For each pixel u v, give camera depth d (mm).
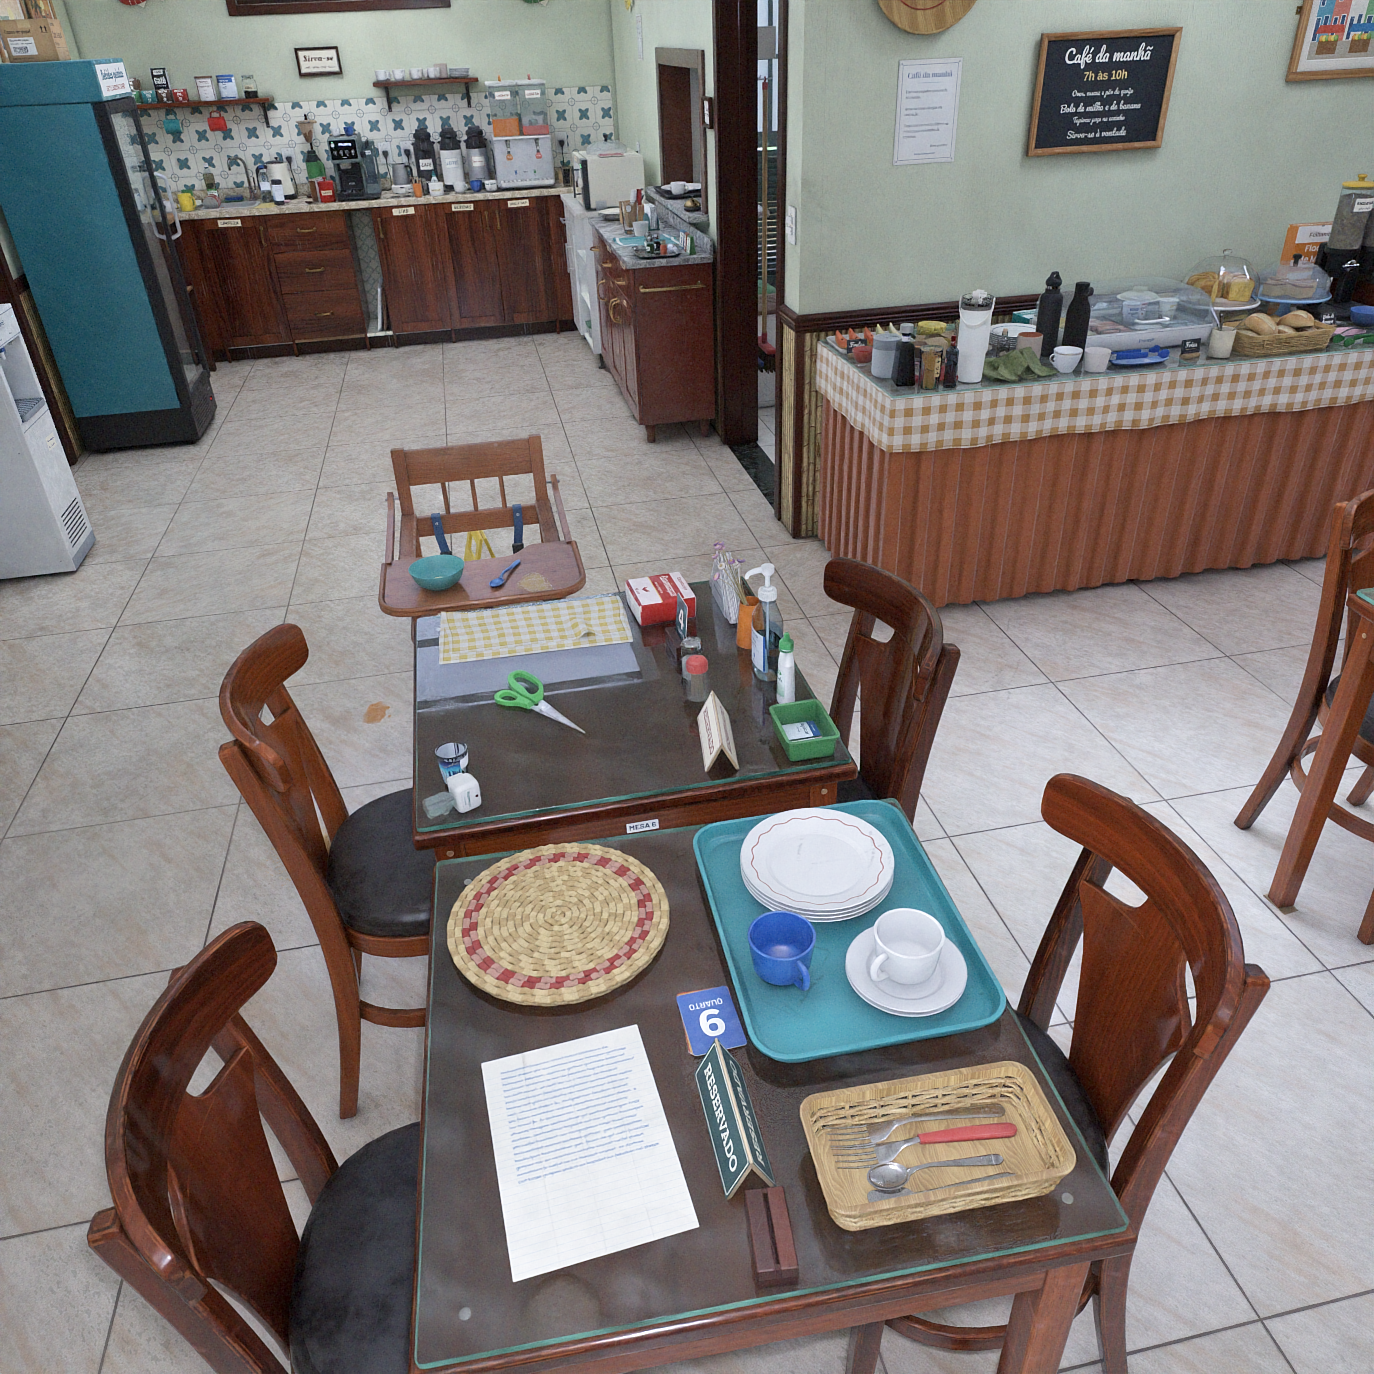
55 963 2410
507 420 5639
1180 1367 1611
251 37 6402
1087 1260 997
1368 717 2201
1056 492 3495
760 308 5385
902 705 1943
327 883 1907
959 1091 1092
